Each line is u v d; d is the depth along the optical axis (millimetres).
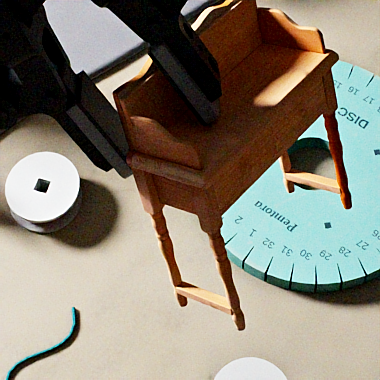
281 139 403
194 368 573
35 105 377
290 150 636
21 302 596
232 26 416
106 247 612
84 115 381
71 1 703
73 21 694
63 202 612
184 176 372
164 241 410
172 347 580
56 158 627
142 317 589
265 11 421
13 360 579
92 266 606
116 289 598
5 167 642
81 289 599
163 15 359
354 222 603
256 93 401
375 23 688
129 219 621
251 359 560
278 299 592
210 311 590
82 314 591
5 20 353
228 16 413
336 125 430
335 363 572
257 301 592
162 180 392
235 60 421
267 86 403
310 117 415
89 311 592
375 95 647
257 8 424
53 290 599
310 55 414
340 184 444
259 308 589
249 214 608
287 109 395
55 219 609
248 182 393
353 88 650
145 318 589
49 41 385
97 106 391
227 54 416
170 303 593
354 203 609
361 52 676
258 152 394
